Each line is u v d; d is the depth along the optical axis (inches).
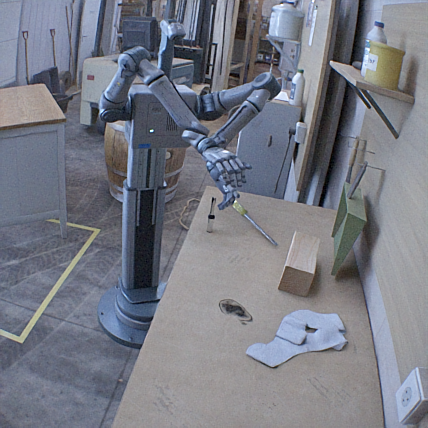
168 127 62.85
